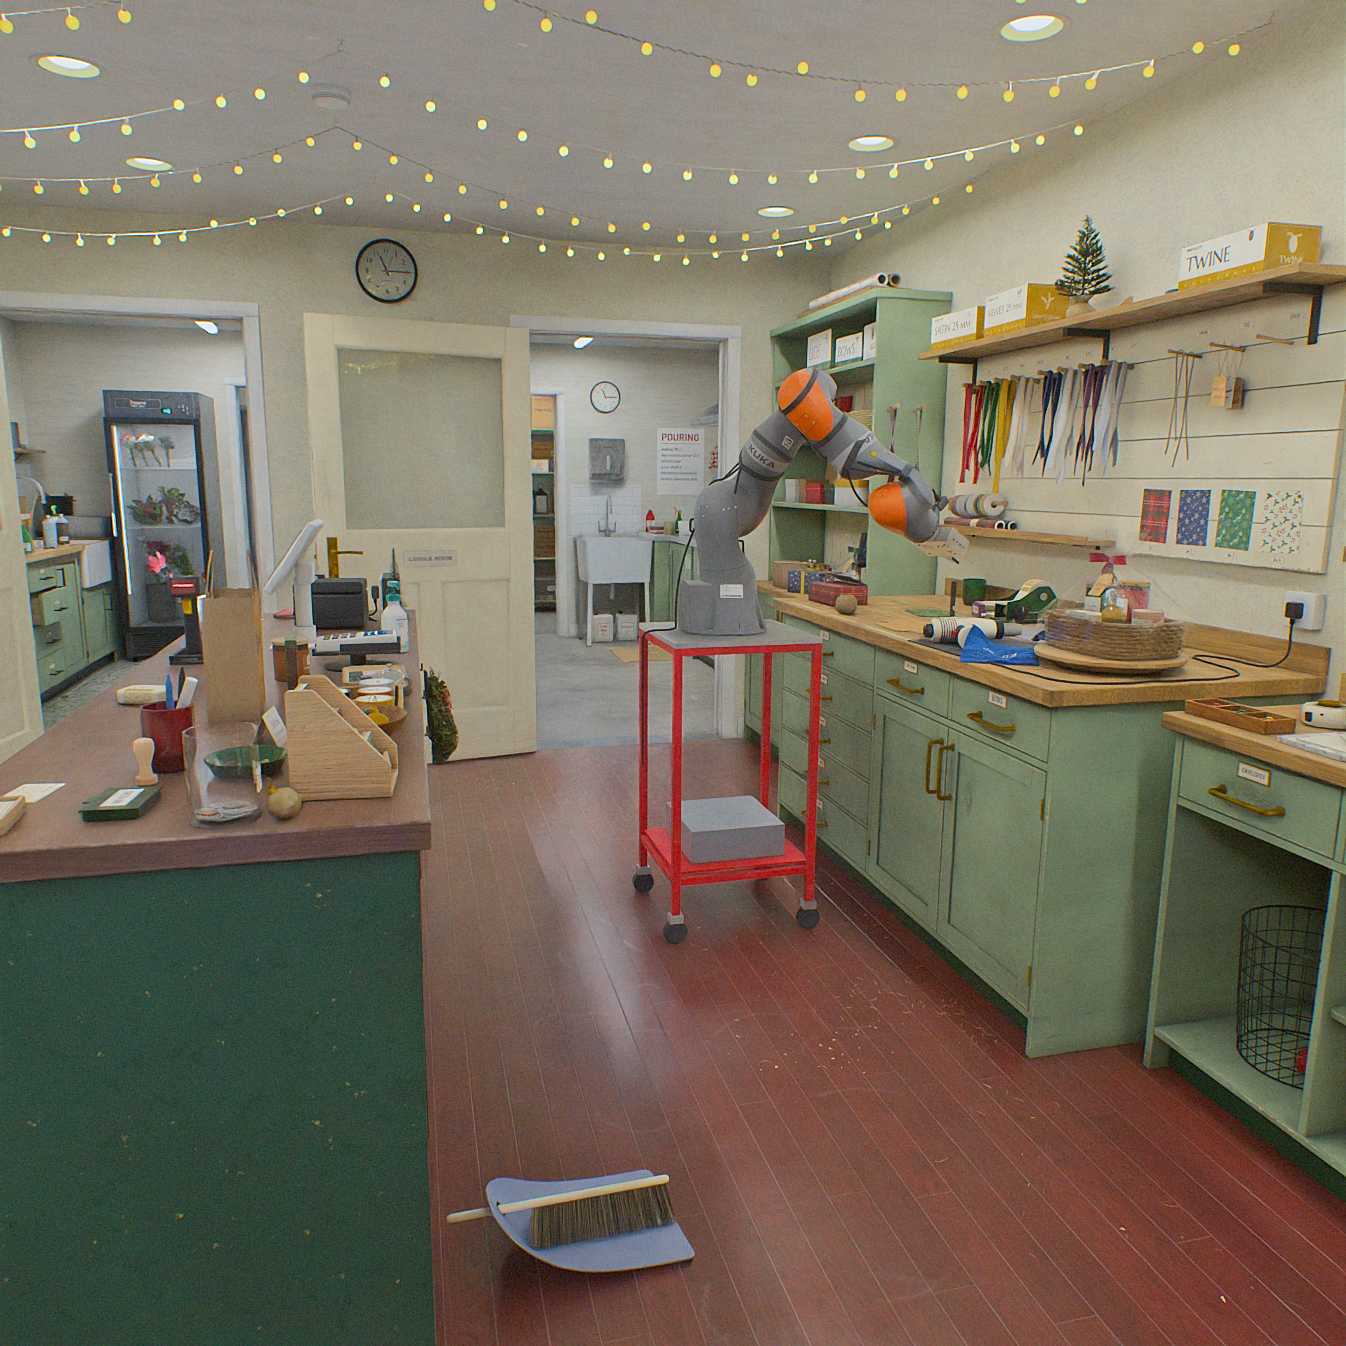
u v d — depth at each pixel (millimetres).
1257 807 2022
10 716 4383
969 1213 1931
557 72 2827
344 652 2295
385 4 2429
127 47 2685
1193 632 2832
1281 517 2530
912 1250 1837
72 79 2896
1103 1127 2192
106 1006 1256
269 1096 1328
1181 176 2837
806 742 3786
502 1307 1703
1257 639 2618
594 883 3492
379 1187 1389
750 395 5174
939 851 2842
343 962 1320
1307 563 2463
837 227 4529
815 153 3508
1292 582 2533
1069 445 3259
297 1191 1361
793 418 2746
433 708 2213
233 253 4487
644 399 8737
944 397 4102
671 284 4977
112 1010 1259
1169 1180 2027
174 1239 1331
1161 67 2759
